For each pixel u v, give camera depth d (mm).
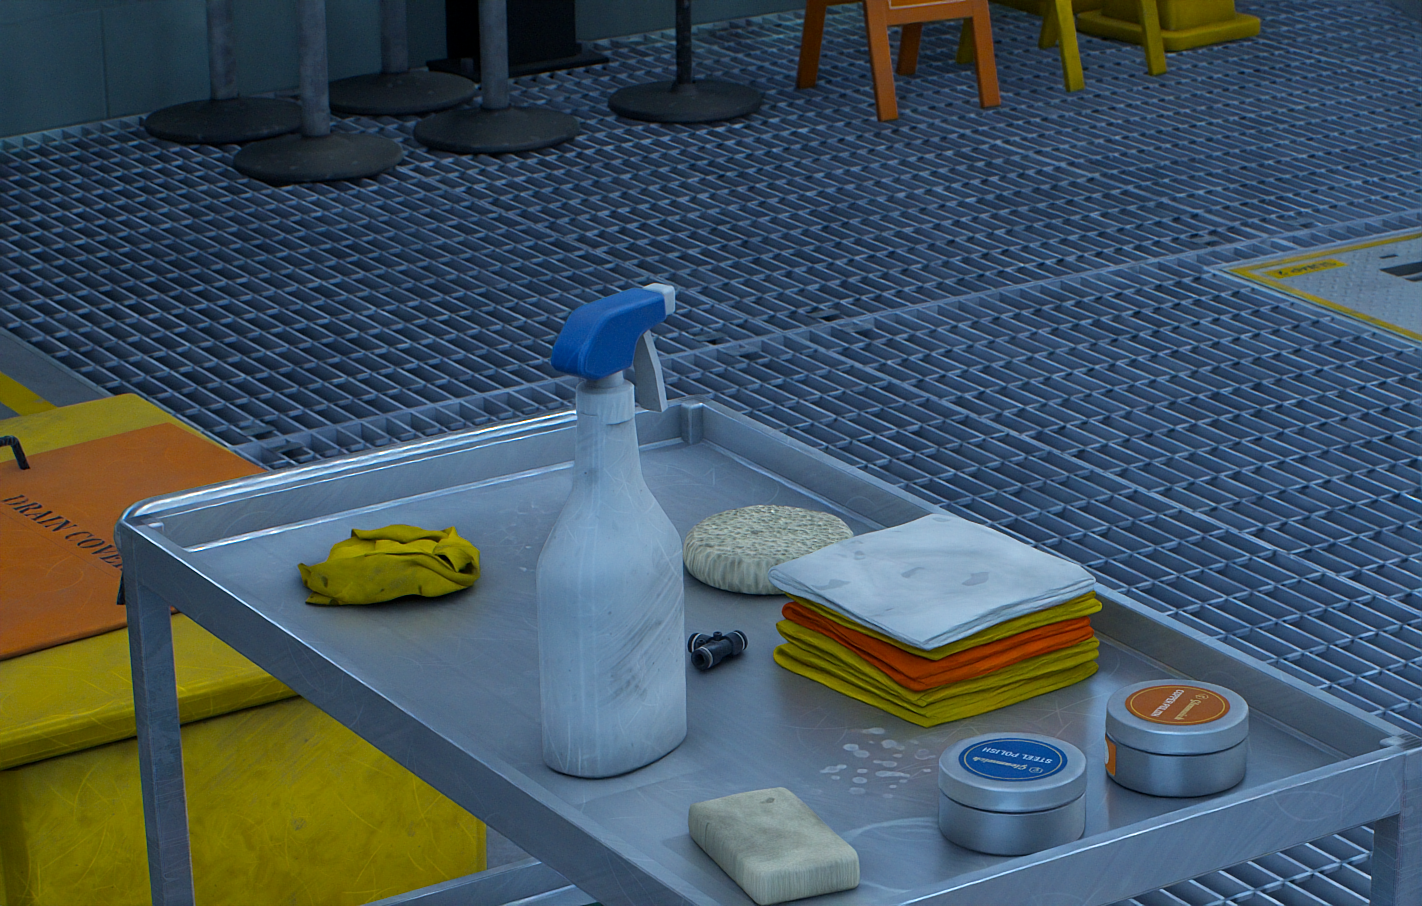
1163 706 2253
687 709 2355
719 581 2534
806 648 2408
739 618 2497
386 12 7254
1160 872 2143
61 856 3022
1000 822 2152
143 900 3086
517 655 2436
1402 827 2249
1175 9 7761
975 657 2340
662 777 2260
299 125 7121
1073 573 2393
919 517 2611
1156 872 2141
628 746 2256
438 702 2364
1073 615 2387
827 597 2361
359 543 2574
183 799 2669
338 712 2356
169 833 2672
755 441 2764
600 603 2207
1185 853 2149
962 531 2453
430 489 2712
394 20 7260
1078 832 2180
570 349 2158
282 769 3119
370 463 2764
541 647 2237
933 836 2186
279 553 2607
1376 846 2271
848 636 2366
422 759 2271
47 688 3021
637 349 2213
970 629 2334
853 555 2416
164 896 2689
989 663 2341
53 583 3212
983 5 7222
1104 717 2348
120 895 3070
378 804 3190
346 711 2346
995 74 7256
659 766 2275
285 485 2646
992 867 2078
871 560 2408
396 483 2693
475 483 2733
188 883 2697
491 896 2877
